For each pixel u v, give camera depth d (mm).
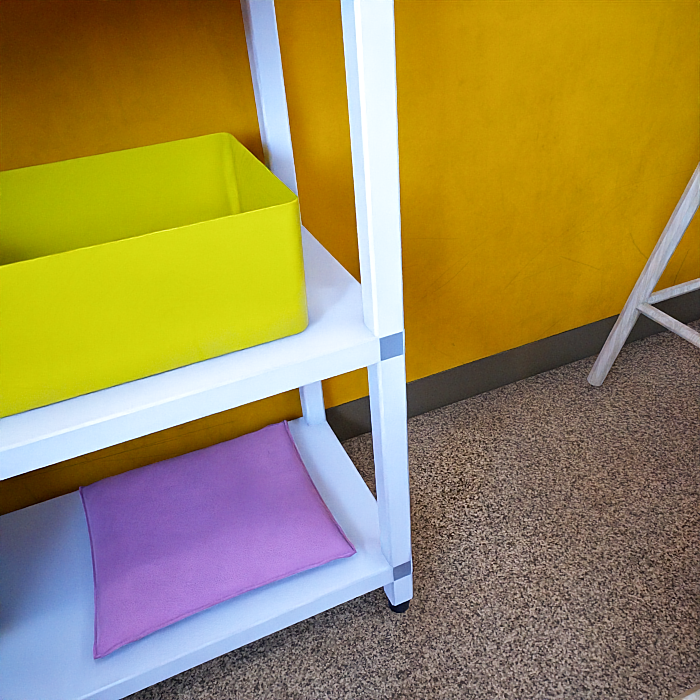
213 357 577
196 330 554
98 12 671
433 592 853
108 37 685
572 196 1044
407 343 1062
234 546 764
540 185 1008
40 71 677
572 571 864
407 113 860
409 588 808
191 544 770
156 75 721
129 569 752
